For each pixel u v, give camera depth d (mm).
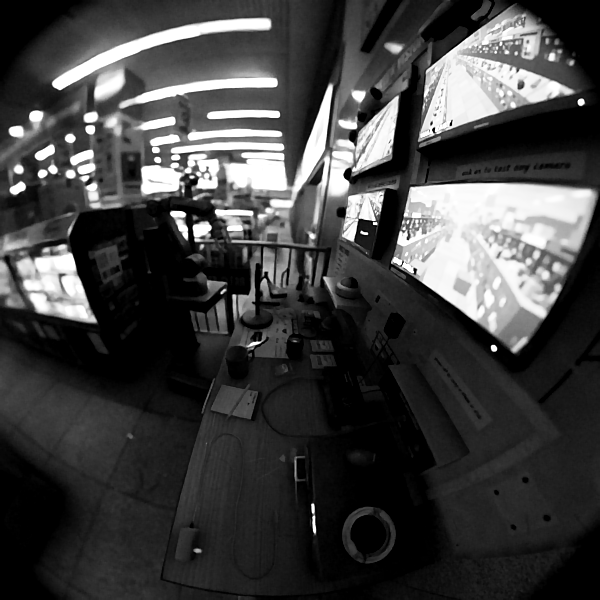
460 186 220
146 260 1349
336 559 163
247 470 351
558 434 80
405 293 474
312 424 481
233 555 184
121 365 1146
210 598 254
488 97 108
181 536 177
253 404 513
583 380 73
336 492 276
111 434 828
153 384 1283
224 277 1459
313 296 1139
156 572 287
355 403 495
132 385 1218
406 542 172
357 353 773
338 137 1247
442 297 286
